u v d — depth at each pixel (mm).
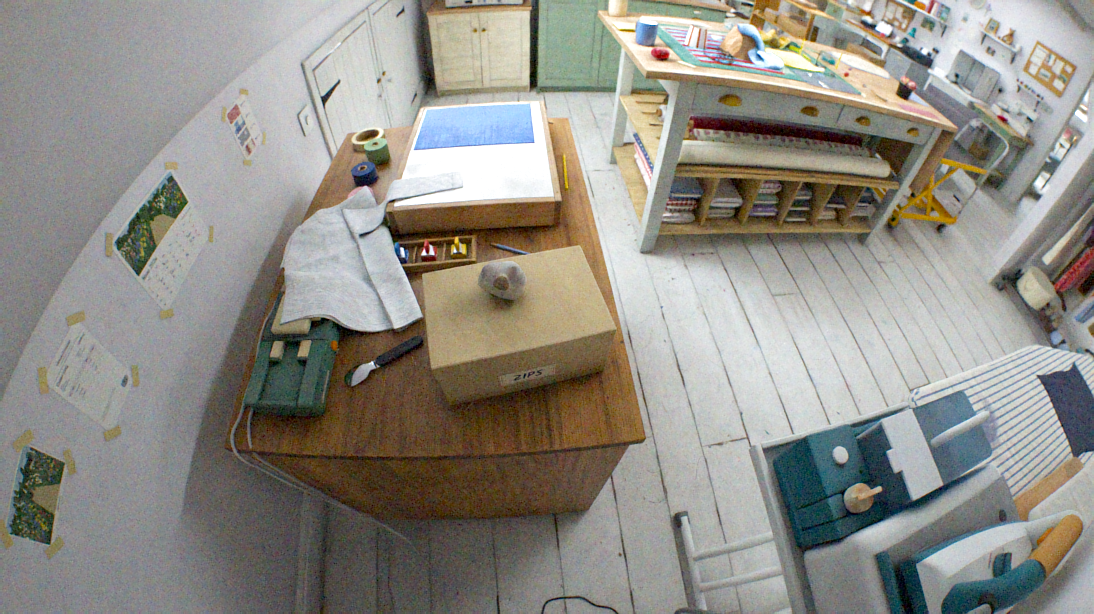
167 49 408
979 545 229
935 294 1917
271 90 972
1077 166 1212
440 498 877
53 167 250
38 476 239
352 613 922
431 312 586
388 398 626
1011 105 2681
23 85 149
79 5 175
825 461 392
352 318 693
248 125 877
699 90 1341
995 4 2442
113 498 376
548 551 1120
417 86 2894
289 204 1136
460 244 826
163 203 585
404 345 685
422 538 1114
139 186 514
